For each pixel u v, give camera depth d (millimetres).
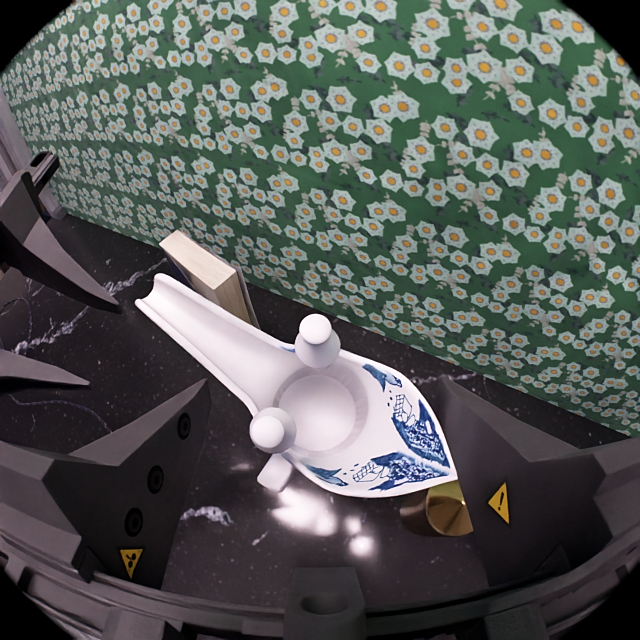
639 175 164
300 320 544
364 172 312
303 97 270
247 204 427
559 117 176
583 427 419
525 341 380
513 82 176
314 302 541
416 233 342
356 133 280
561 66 144
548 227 255
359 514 396
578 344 333
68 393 495
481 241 308
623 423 383
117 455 73
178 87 307
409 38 186
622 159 166
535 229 264
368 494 112
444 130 239
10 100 432
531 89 173
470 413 97
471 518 92
